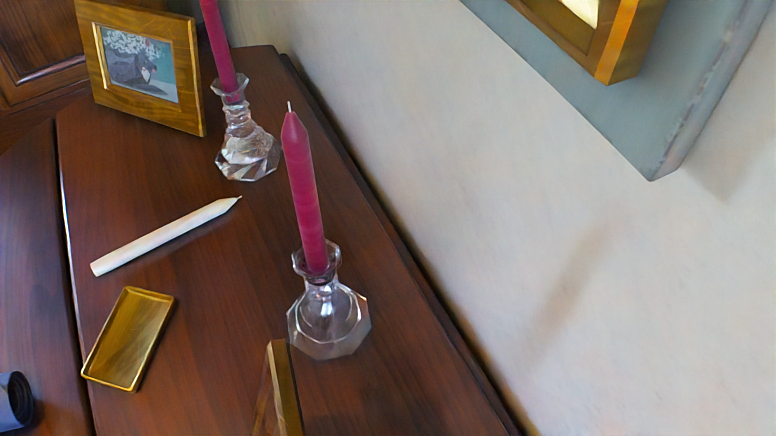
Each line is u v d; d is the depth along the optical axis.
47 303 0.633
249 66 0.936
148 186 0.758
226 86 0.671
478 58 0.417
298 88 0.901
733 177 0.238
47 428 0.535
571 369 0.456
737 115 0.224
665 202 0.287
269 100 0.878
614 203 0.329
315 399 0.573
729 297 0.264
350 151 0.888
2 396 0.501
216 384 0.580
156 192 0.751
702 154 0.251
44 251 0.682
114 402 0.560
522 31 0.305
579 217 0.370
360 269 0.679
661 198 0.289
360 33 0.641
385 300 0.652
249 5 1.297
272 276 0.669
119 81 0.827
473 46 0.417
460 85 0.461
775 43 0.193
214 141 0.817
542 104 0.363
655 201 0.295
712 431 0.307
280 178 0.771
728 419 0.290
